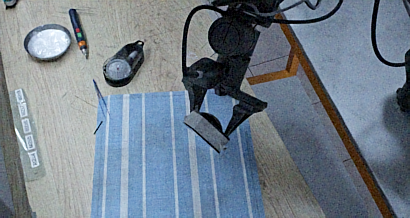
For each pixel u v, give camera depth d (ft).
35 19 3.552
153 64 3.298
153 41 3.432
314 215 2.638
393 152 2.741
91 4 3.662
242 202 2.664
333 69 3.121
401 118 2.889
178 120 2.997
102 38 3.443
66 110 3.048
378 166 2.683
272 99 5.340
